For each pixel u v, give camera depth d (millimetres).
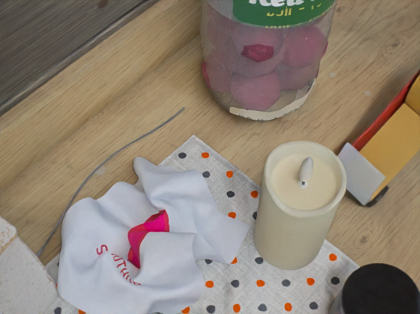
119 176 690
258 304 608
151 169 662
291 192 532
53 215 663
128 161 700
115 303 592
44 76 653
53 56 642
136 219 649
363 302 528
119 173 692
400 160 633
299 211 516
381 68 775
